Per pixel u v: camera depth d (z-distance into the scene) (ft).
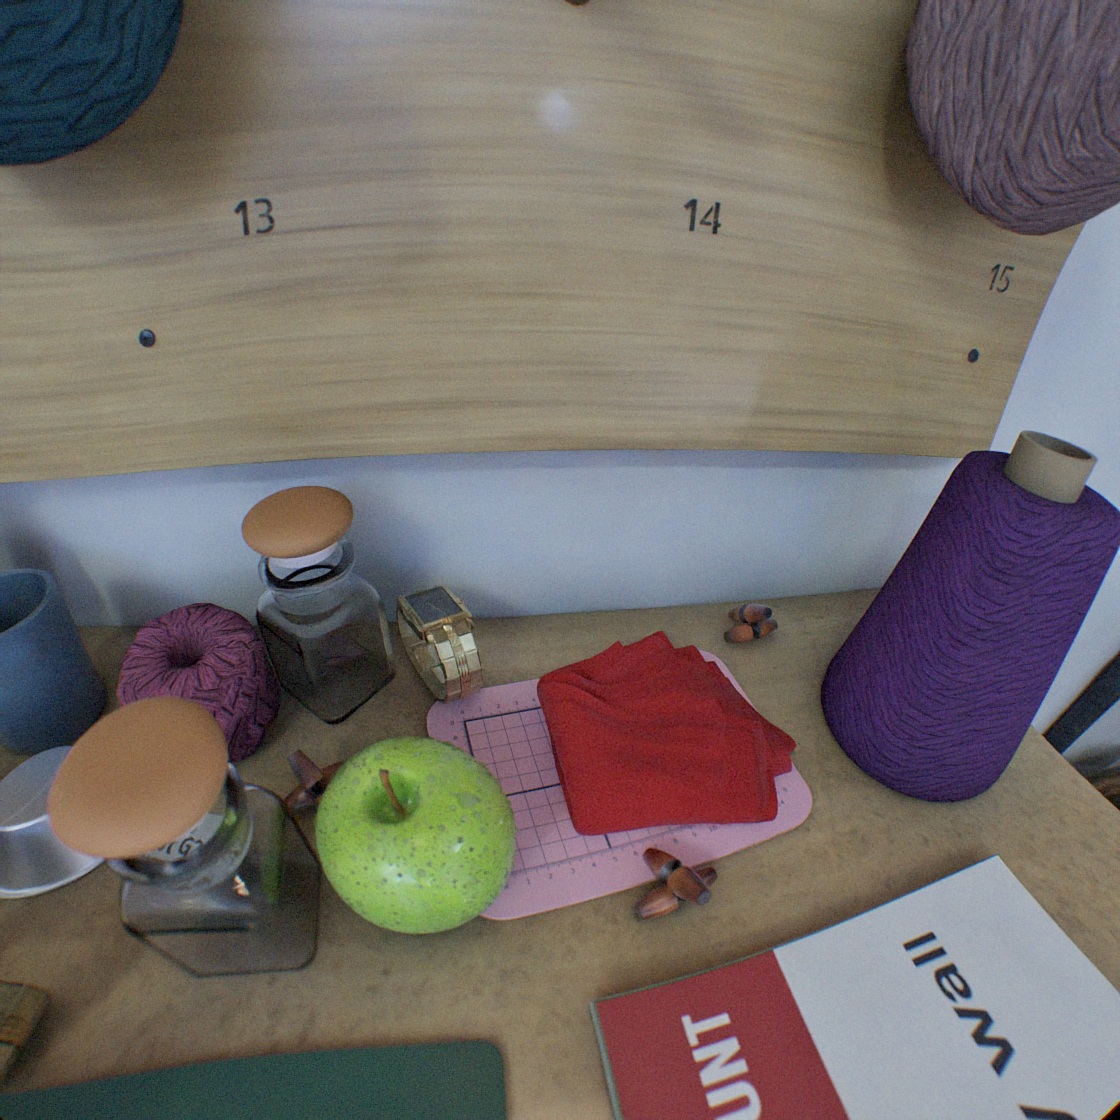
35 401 0.711
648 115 0.640
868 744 0.853
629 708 0.930
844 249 0.773
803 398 0.918
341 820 0.575
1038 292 0.842
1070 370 1.061
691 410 0.905
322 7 0.518
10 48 0.352
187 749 0.441
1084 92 0.439
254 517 0.785
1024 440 0.655
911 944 0.587
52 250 0.606
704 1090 0.471
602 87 0.613
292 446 0.841
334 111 0.585
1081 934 0.624
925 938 0.592
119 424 0.761
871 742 0.847
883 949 0.585
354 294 0.730
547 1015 0.562
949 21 0.494
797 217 0.740
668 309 0.806
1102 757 2.630
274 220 0.650
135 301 0.666
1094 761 2.643
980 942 0.585
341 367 0.786
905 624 0.799
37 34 0.355
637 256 0.756
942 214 0.747
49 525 0.929
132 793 0.392
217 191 0.611
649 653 1.026
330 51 0.544
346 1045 0.516
